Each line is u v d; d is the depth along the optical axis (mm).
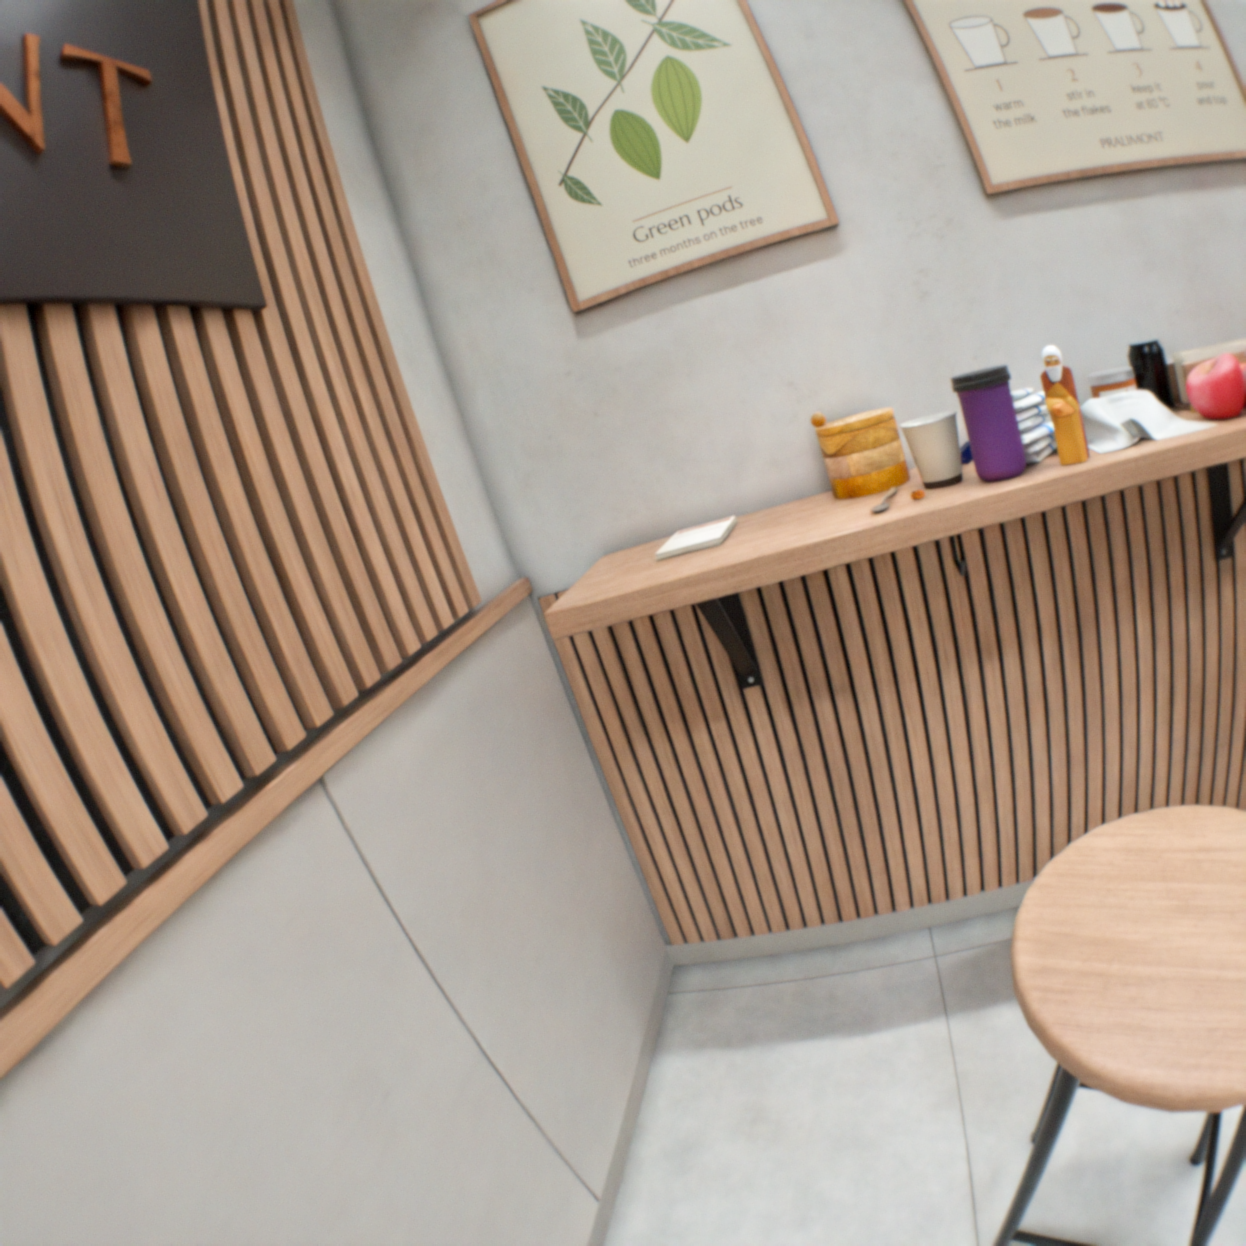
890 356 987
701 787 1289
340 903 613
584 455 1152
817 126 889
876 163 888
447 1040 689
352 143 967
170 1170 325
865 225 928
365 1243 449
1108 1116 700
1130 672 1023
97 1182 267
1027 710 1103
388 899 685
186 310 556
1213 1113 472
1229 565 915
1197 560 931
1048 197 833
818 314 993
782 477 1090
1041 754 1112
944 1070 942
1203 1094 257
